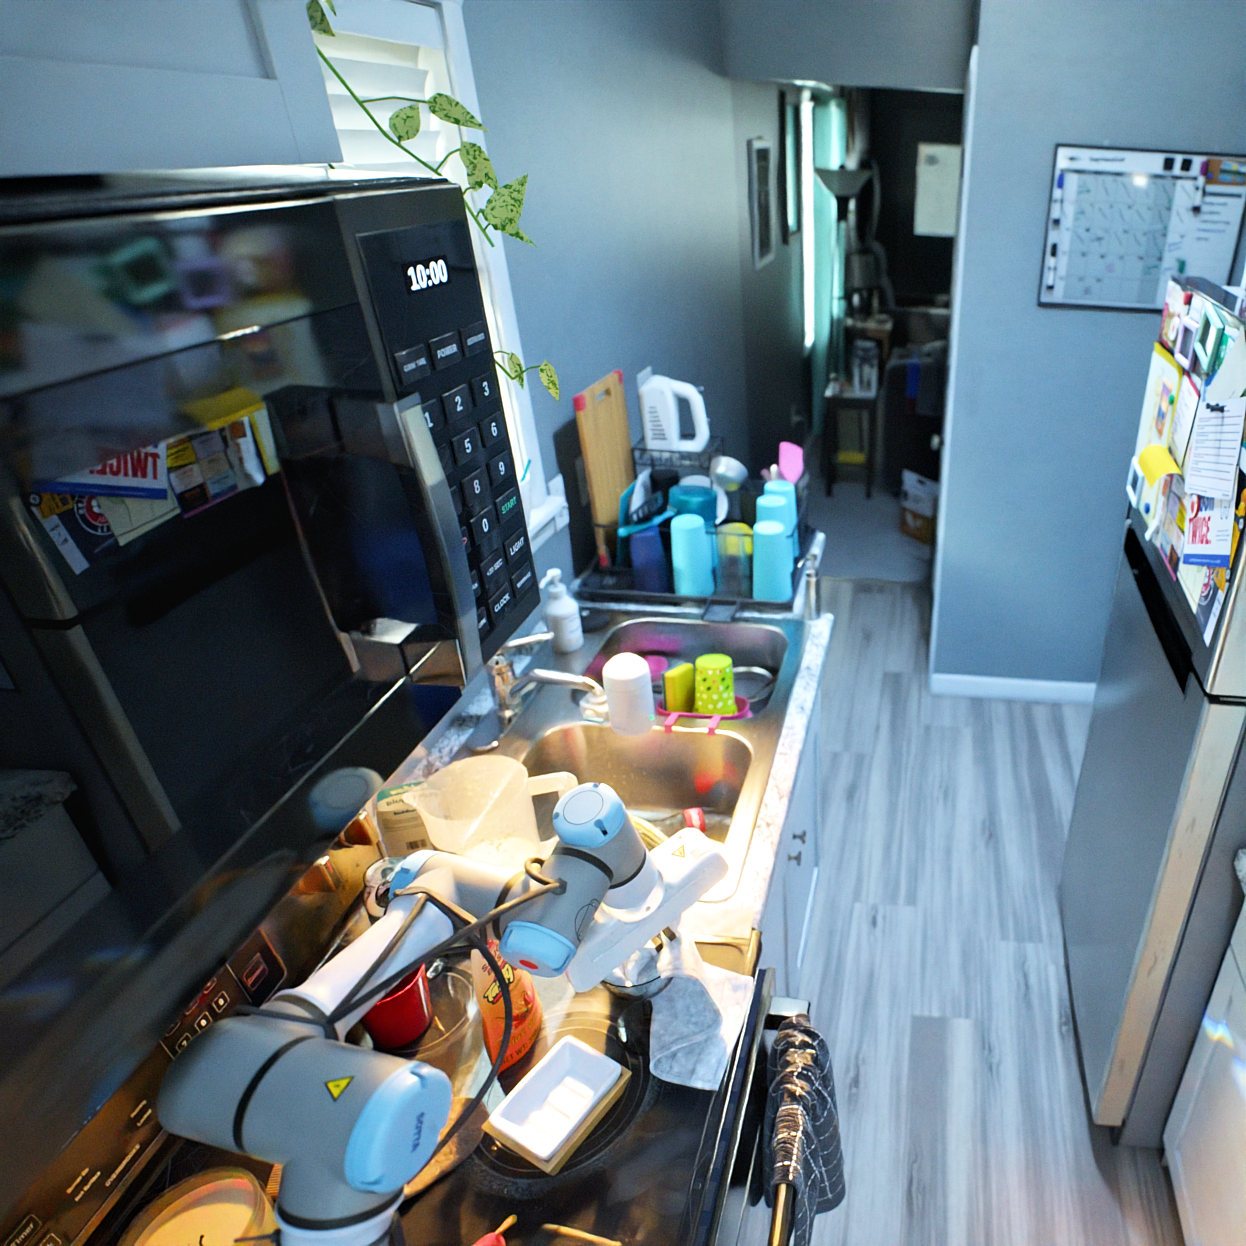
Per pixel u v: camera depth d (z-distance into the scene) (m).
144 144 0.552
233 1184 0.832
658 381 2.082
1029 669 3.298
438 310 0.713
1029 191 2.481
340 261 0.594
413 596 0.705
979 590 3.136
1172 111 2.368
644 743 1.593
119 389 0.440
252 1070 0.568
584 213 1.999
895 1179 1.790
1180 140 2.401
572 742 1.588
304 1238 0.546
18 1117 0.411
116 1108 0.779
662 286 2.590
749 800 1.421
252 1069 0.569
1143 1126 1.803
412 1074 0.581
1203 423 1.338
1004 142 2.422
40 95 0.487
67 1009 0.434
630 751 1.602
